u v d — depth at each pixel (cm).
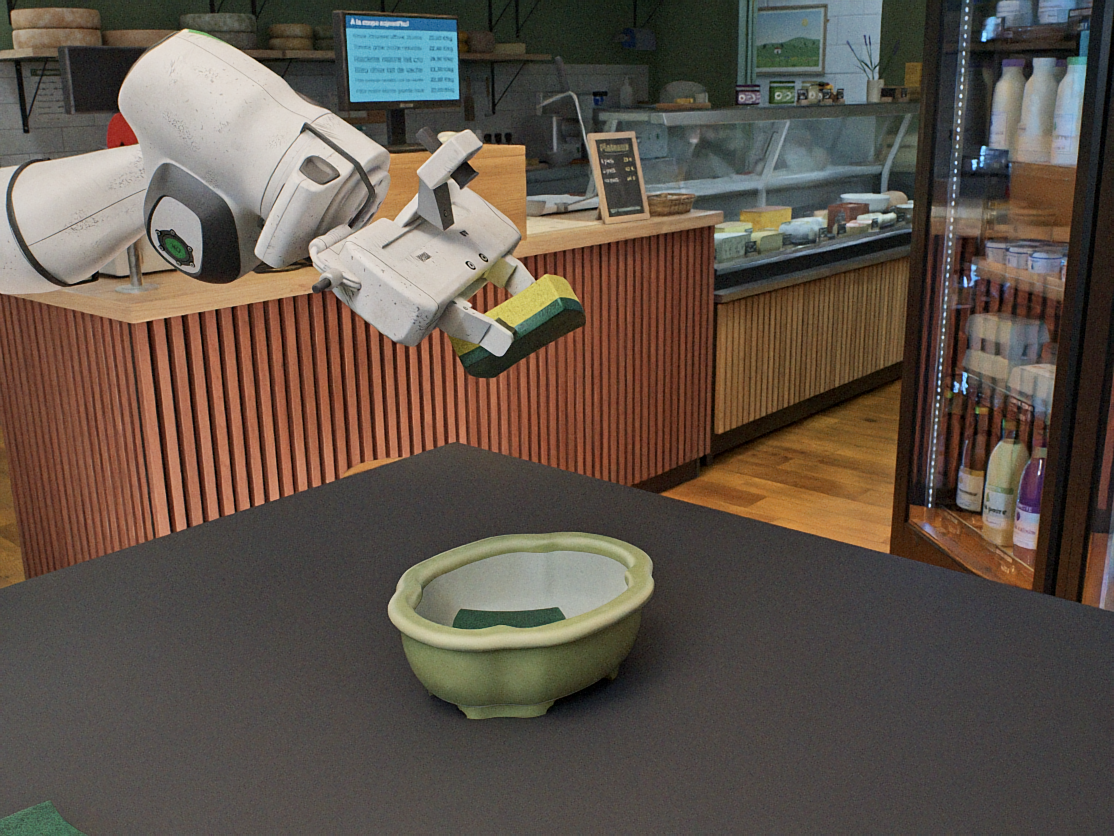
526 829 71.4
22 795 75.4
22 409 275.9
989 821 71.3
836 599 102.8
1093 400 184.6
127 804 74.3
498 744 80.8
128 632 98.4
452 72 293.6
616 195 346.8
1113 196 176.4
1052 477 197.2
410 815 73.0
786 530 119.0
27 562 295.4
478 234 82.6
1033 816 71.7
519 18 658.9
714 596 103.9
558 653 81.5
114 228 97.5
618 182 347.7
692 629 97.6
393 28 277.0
